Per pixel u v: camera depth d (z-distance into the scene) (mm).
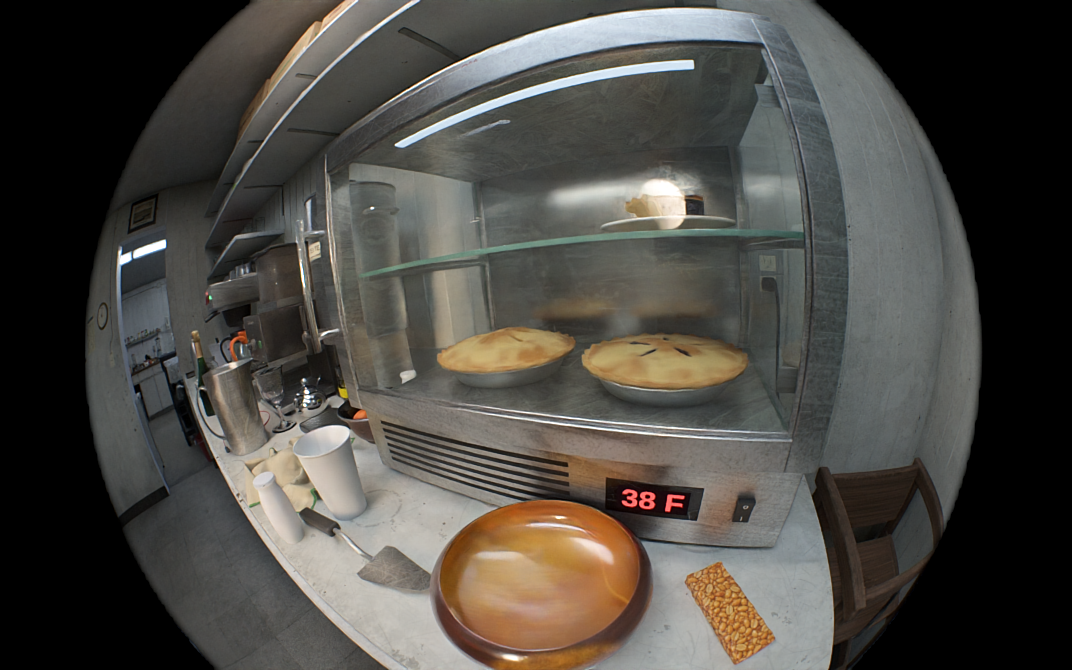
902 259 343
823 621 128
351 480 376
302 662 535
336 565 291
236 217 1339
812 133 128
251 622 603
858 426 487
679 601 229
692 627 196
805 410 185
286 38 585
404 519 386
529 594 258
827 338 166
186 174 1113
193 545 851
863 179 350
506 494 377
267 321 679
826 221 146
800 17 210
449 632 180
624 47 168
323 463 340
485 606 241
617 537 293
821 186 140
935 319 303
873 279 406
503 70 211
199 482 1461
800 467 195
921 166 189
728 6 323
